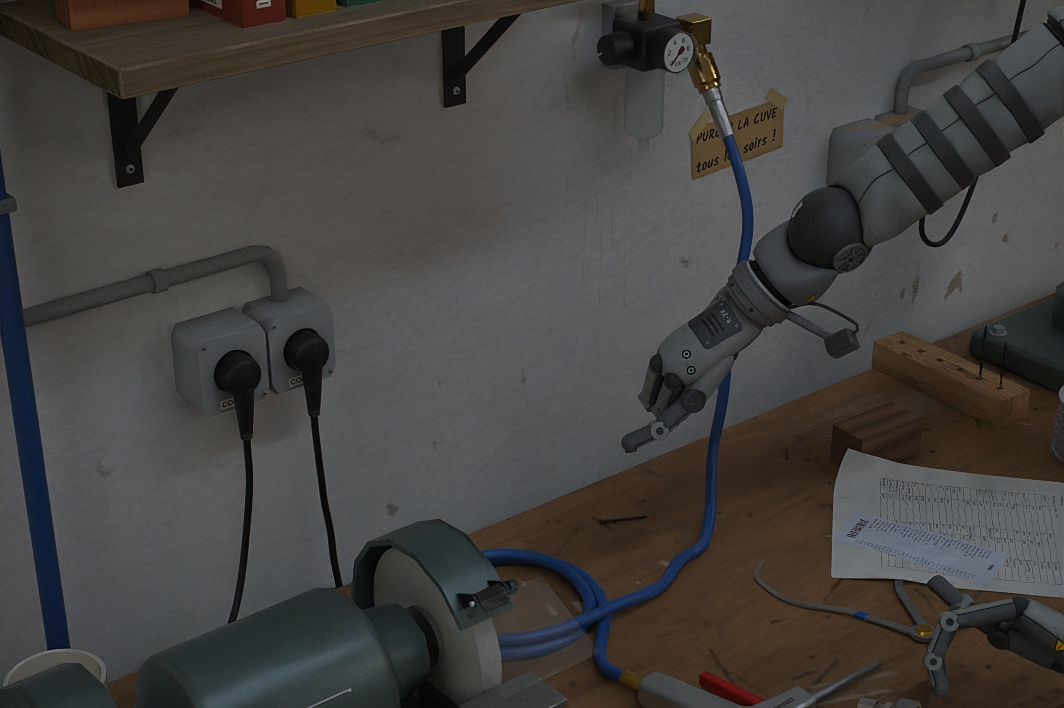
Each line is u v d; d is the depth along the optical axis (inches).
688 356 63.53
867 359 89.63
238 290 64.39
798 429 79.78
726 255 80.27
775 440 78.88
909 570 69.21
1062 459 76.99
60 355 60.75
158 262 61.90
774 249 63.40
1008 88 59.98
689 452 77.94
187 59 50.04
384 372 70.04
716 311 63.88
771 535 71.84
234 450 66.77
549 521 72.84
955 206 89.81
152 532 65.71
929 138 60.77
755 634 65.73
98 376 61.97
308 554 70.84
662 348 64.03
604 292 76.20
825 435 79.28
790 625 66.23
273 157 63.36
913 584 68.65
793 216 62.82
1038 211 94.59
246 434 63.57
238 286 64.33
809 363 86.78
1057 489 74.78
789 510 73.57
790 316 63.71
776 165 80.28
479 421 74.20
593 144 72.82
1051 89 59.81
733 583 68.75
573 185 72.91
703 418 83.20
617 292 76.69
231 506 67.59
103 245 60.32
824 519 72.93
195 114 60.79
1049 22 60.60
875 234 61.75
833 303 86.33
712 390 64.12
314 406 65.03
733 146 71.52
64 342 60.67
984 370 81.81
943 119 60.80
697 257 79.11
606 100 72.43
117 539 64.84
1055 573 69.25
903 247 88.28
